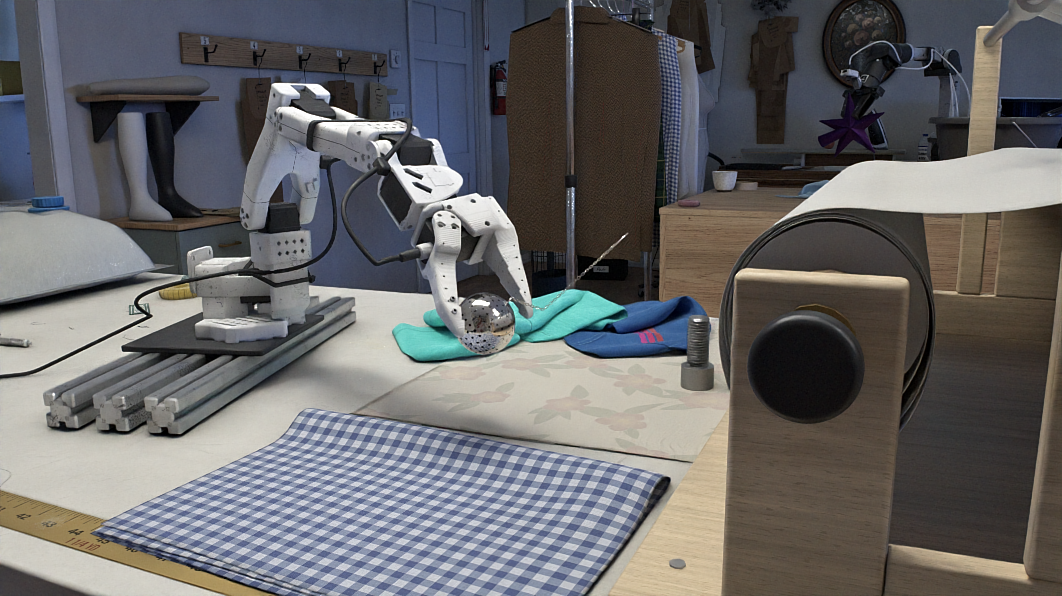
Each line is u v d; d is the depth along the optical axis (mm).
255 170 756
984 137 828
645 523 510
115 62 3238
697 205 2353
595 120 2475
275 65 4047
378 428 629
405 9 5072
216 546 479
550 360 857
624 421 680
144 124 3391
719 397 736
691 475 541
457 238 588
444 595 428
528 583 438
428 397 747
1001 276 847
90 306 1154
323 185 4486
